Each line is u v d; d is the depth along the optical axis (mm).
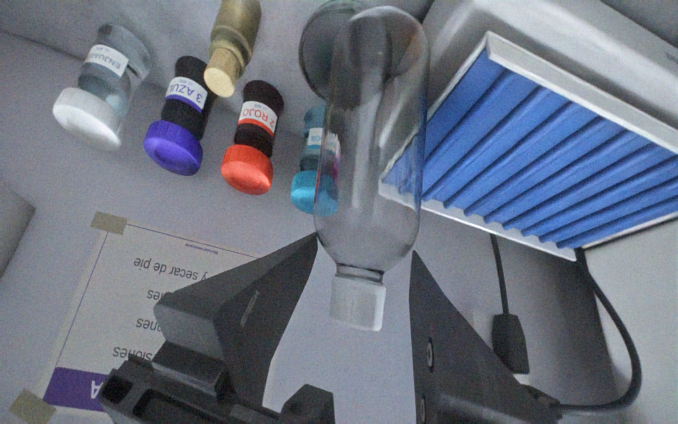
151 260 290
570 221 278
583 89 167
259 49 284
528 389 276
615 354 313
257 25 246
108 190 300
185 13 265
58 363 245
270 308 126
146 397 107
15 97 303
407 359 334
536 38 186
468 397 71
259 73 306
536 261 441
